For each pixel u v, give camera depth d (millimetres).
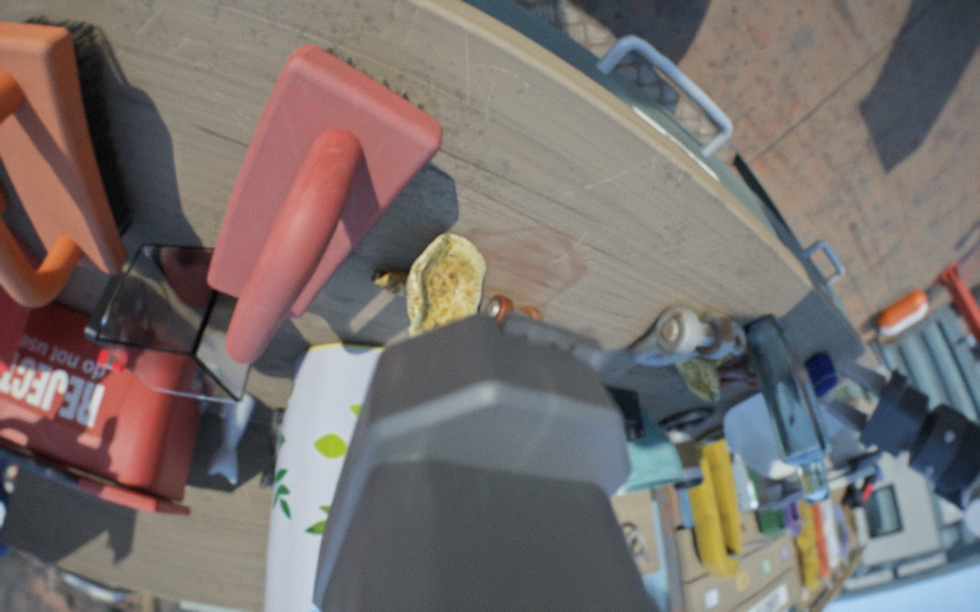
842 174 1175
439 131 129
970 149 936
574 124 162
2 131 76
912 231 1437
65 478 168
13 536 214
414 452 59
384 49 129
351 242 161
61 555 252
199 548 390
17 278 94
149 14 94
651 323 313
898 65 751
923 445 255
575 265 245
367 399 70
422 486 55
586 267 247
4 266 85
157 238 198
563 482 67
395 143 123
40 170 99
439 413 57
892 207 1303
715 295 283
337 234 156
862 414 370
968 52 606
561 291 269
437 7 118
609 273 254
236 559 413
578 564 51
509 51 134
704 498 826
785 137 1067
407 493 53
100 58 100
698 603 729
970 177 1066
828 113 964
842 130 1009
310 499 236
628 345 345
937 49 651
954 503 225
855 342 402
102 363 224
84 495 319
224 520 434
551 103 153
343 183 108
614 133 166
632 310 294
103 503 334
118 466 224
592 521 61
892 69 770
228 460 371
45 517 262
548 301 278
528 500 60
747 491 3913
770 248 236
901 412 286
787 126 1030
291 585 201
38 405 194
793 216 1384
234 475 374
